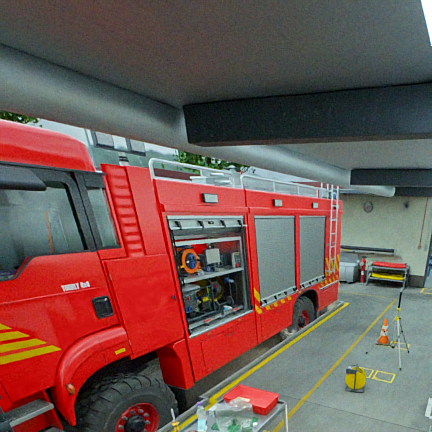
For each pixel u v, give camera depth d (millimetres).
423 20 412
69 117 637
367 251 10933
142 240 3118
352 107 660
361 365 5318
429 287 11189
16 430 2687
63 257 2532
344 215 10978
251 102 729
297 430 3691
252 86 658
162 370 4080
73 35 483
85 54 544
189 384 4089
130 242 2989
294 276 6143
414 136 663
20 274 2302
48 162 2315
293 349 5822
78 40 497
